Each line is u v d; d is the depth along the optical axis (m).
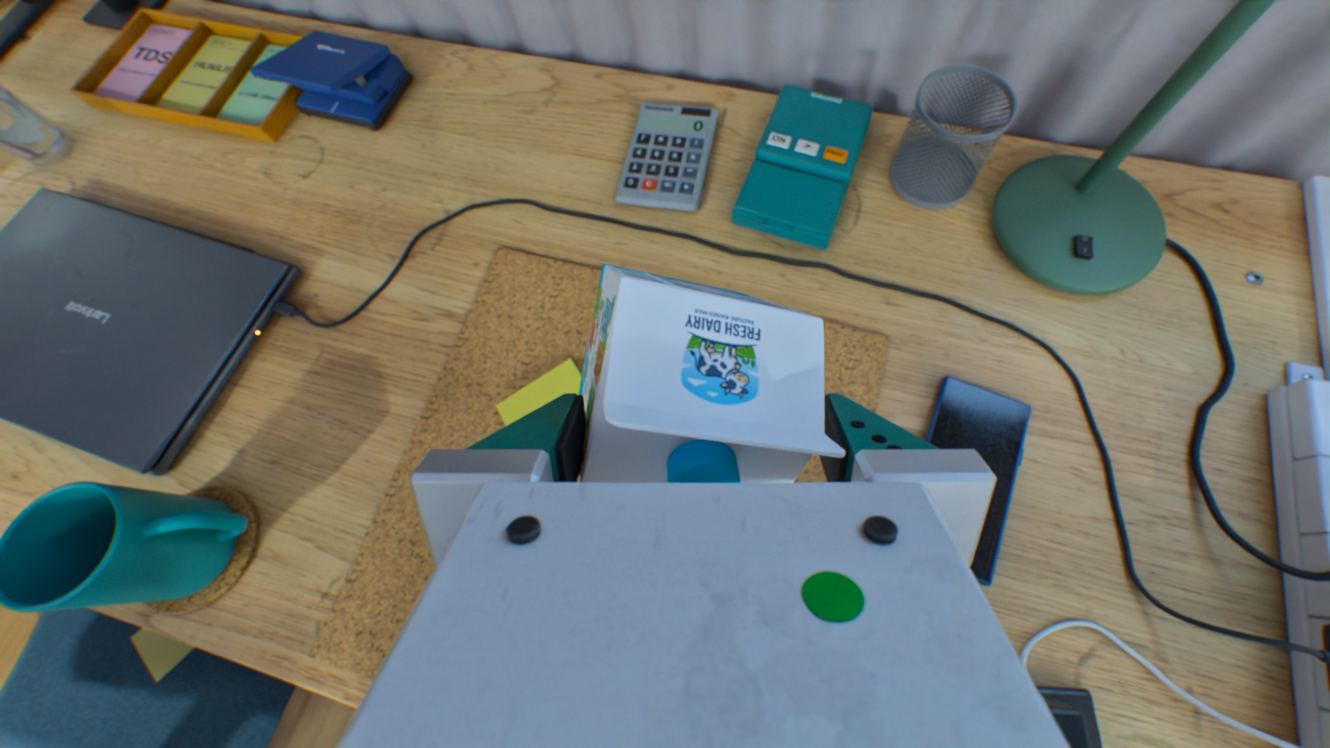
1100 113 0.558
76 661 0.689
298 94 0.640
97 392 0.498
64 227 0.571
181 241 0.555
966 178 0.545
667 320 0.145
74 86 0.648
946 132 0.451
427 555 0.445
